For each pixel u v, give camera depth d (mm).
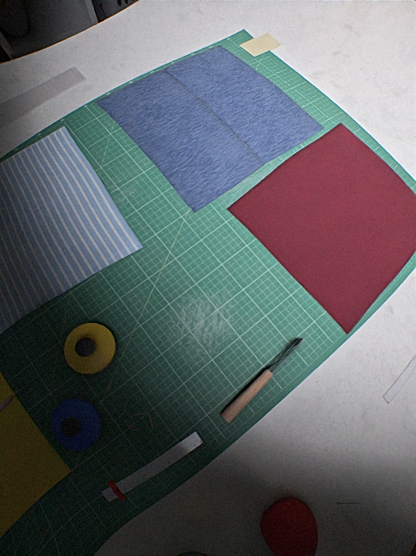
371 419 399
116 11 1713
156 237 454
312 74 568
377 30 601
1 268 429
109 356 393
